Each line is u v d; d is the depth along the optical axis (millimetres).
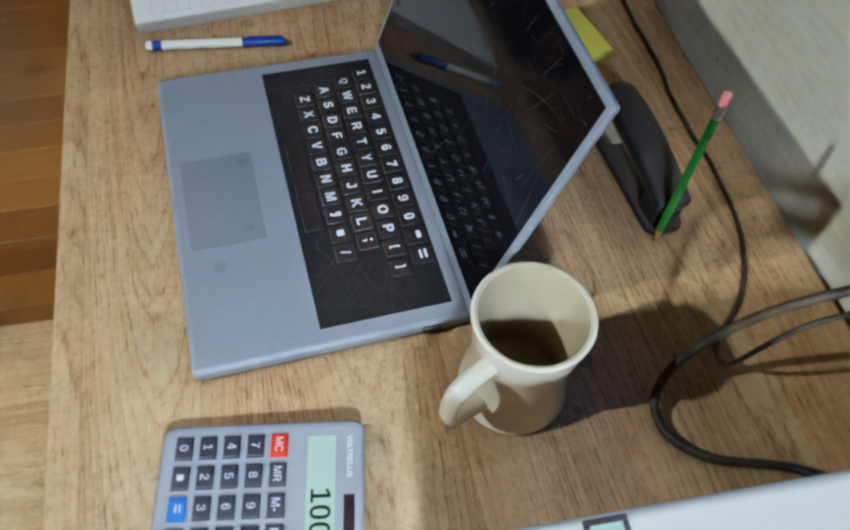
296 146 710
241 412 581
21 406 875
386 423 581
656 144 681
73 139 725
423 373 606
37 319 1451
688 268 674
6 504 813
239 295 619
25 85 1793
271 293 622
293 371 602
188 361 602
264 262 638
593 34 830
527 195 540
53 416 572
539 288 550
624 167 727
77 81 769
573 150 491
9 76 1807
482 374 506
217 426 560
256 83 756
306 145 713
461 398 502
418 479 558
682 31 855
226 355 589
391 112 742
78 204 683
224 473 537
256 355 590
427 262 645
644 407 598
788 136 705
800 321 649
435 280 636
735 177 737
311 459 544
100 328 615
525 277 544
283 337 600
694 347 552
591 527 354
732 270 675
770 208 717
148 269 648
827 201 667
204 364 584
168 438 554
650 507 364
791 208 717
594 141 477
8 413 870
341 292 625
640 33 846
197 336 597
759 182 735
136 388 588
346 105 743
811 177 683
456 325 631
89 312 623
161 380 592
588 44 820
